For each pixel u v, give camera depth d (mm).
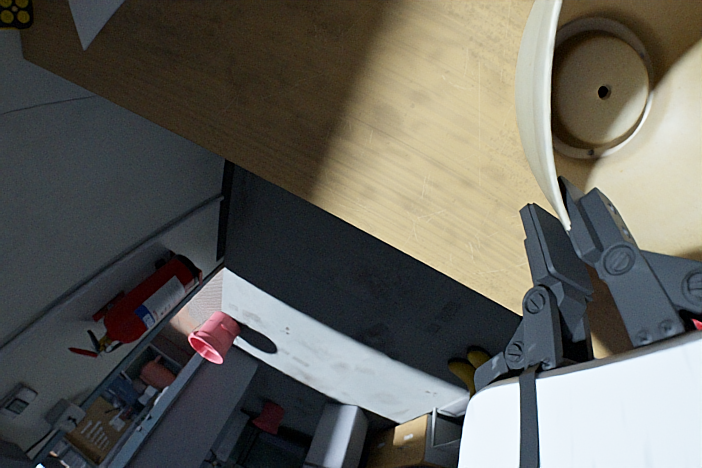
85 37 179
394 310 1297
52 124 323
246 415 3489
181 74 185
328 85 165
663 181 98
